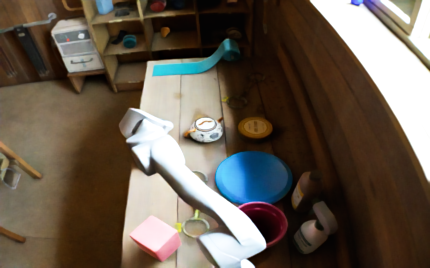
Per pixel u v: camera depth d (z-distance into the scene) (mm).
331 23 673
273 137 1095
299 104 1149
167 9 2055
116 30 2436
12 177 2191
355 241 721
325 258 793
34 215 1963
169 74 1379
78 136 2395
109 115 2512
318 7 737
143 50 2284
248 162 1007
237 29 2228
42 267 1713
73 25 2154
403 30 610
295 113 1162
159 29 2434
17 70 2803
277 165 988
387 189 574
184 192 448
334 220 632
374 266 597
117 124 2436
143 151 541
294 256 811
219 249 398
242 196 928
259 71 1345
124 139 2327
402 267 479
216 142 1104
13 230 1895
